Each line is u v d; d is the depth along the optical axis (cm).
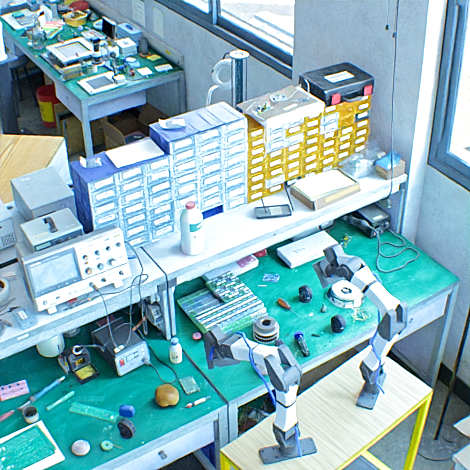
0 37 529.0
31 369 292.9
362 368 280.9
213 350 275.0
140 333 304.2
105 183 275.9
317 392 288.3
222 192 312.3
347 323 312.7
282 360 245.9
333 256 272.5
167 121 295.4
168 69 521.6
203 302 317.6
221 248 300.2
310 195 320.3
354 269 265.1
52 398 281.0
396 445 359.3
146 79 509.3
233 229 310.1
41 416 273.6
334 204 323.9
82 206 287.1
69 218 286.5
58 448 261.8
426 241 367.4
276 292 328.6
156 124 295.4
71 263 267.0
